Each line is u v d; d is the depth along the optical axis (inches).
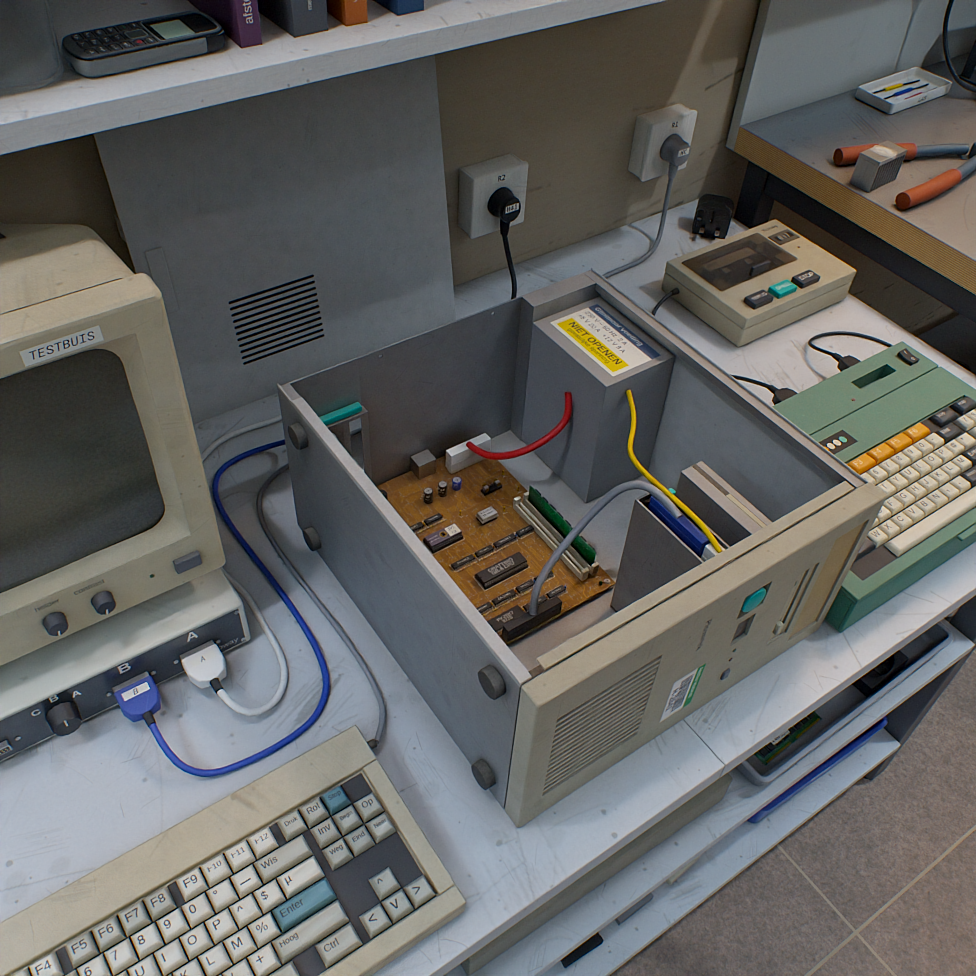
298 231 40.87
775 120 55.68
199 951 26.56
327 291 43.16
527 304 37.81
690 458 38.79
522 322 38.66
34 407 24.92
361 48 26.96
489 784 30.26
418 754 32.10
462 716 30.62
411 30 27.75
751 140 54.73
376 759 30.65
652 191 55.63
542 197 50.73
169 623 32.35
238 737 32.23
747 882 58.85
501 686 26.23
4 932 26.38
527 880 29.37
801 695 34.38
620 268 52.29
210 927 26.87
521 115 46.38
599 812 30.99
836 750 46.86
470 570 37.11
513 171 46.44
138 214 36.68
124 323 24.39
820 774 56.58
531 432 41.64
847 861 60.05
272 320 42.28
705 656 30.45
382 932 27.51
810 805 56.23
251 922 27.33
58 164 35.16
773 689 34.50
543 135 48.01
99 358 25.26
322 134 39.33
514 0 29.73
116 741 31.92
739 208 58.55
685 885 52.65
